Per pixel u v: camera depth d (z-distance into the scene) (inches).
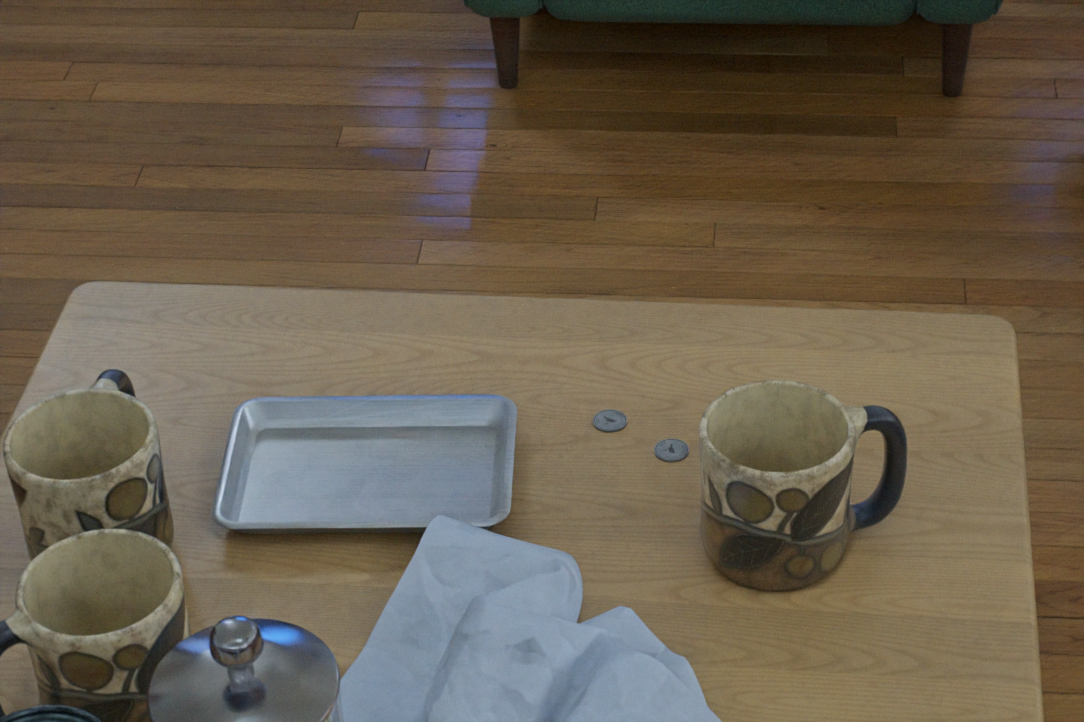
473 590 56.99
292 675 42.48
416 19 142.55
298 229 124.49
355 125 132.84
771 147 129.09
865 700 54.57
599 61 137.49
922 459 61.51
